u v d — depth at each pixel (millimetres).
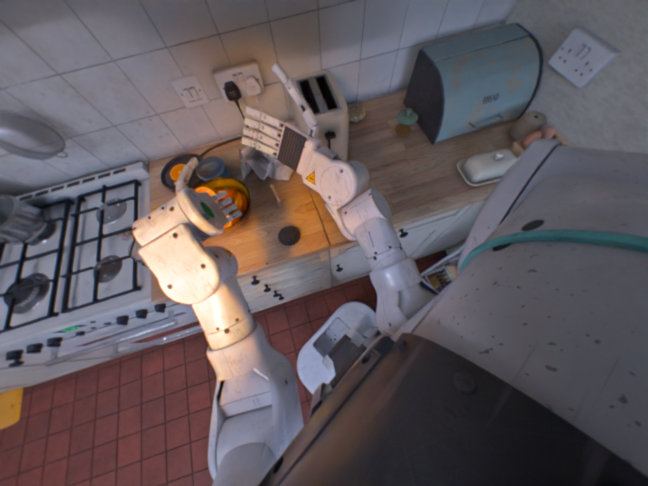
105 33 531
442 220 858
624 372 52
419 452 57
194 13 546
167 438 1276
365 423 73
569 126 723
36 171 762
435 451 56
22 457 1285
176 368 1412
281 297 1116
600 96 636
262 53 660
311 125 405
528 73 707
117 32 535
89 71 581
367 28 684
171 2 519
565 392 54
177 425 1296
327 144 675
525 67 699
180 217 291
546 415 50
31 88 576
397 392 73
